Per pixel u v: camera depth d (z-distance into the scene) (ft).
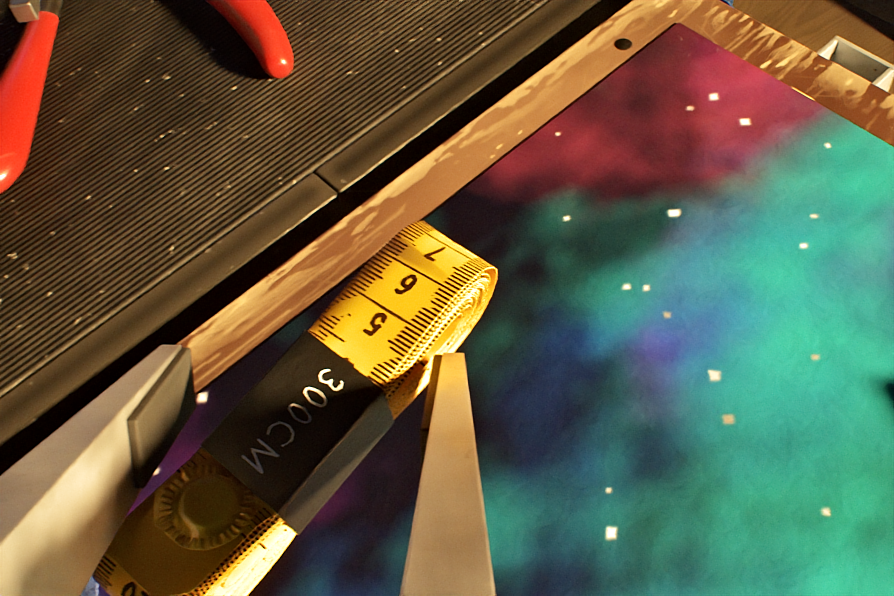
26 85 1.723
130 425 0.575
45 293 1.530
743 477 1.220
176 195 1.619
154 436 0.604
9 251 1.585
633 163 1.519
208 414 1.341
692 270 1.398
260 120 1.698
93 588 1.211
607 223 1.459
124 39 1.852
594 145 1.547
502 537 1.206
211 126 1.701
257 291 1.454
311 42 1.798
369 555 1.209
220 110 1.721
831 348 1.308
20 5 1.748
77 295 1.522
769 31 1.657
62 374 1.445
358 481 1.265
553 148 1.551
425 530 0.447
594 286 1.399
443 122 1.678
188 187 1.627
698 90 1.592
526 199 1.499
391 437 1.296
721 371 1.305
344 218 1.516
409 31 1.790
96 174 1.663
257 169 1.635
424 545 0.435
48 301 1.521
